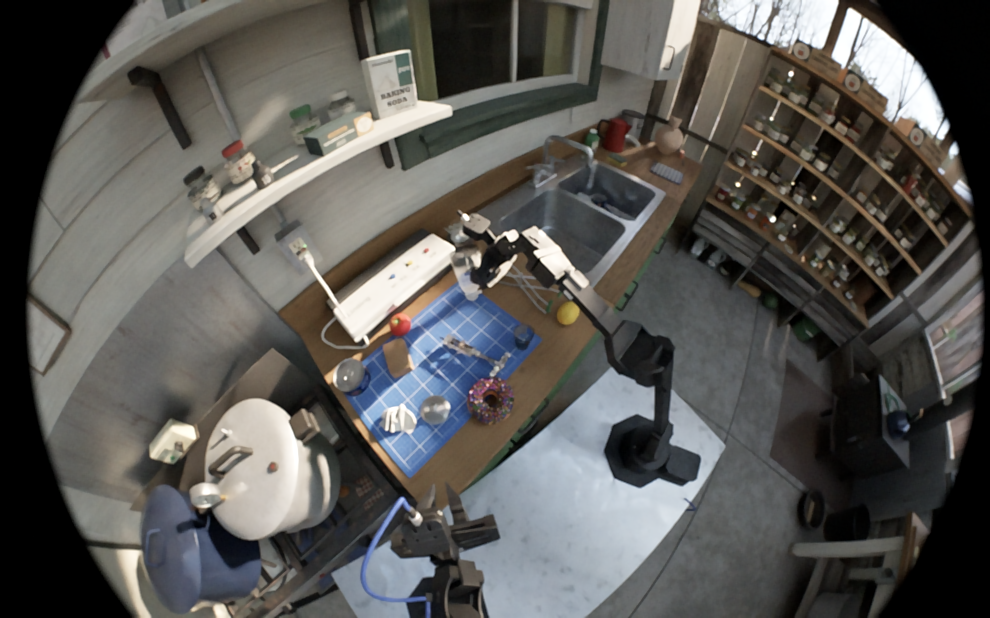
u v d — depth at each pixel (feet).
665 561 3.146
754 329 5.747
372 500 3.135
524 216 3.499
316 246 2.032
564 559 1.757
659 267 6.860
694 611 2.486
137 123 0.479
